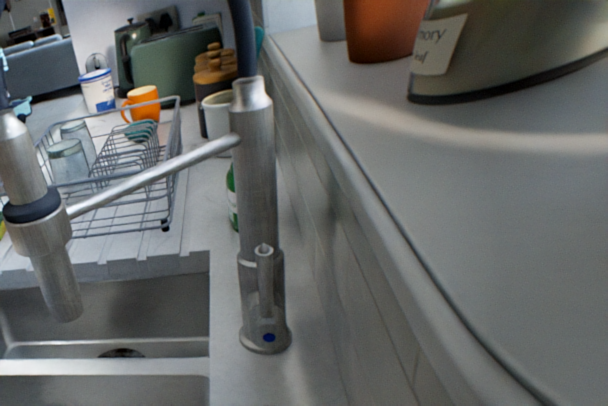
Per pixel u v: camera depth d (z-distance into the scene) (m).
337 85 0.489
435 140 0.328
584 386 0.163
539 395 0.165
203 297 0.725
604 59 0.355
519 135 0.302
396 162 0.317
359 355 0.352
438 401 0.208
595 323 0.182
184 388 0.557
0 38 9.983
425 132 0.342
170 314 0.761
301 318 0.511
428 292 0.209
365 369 0.336
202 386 0.547
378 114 0.395
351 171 0.325
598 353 0.172
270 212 0.406
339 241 0.393
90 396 0.611
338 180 0.355
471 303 0.198
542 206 0.240
